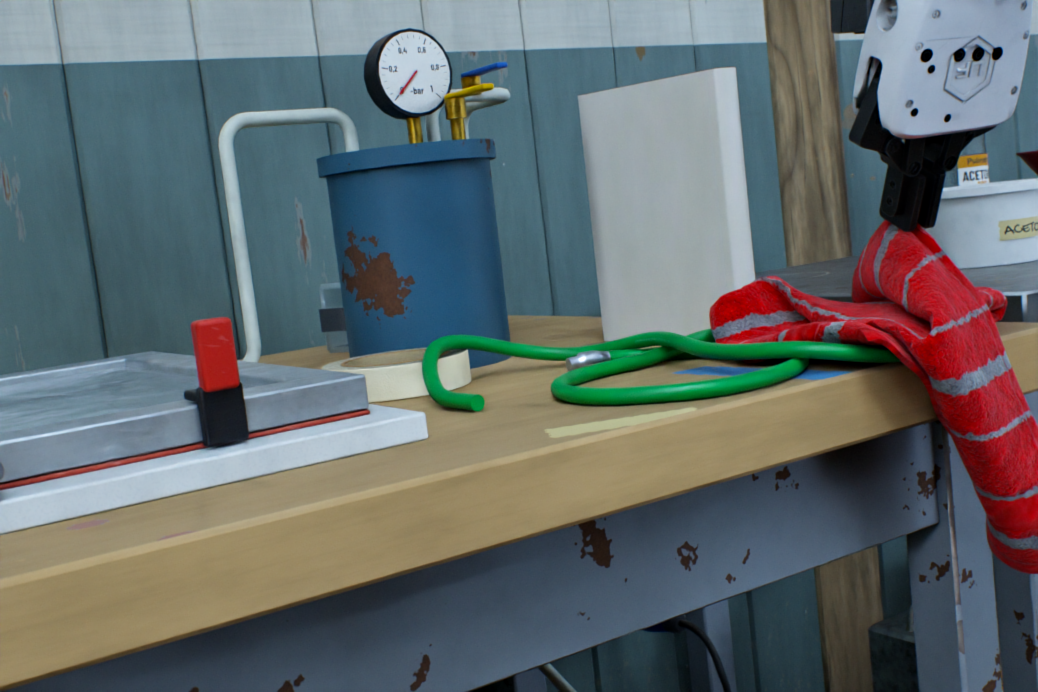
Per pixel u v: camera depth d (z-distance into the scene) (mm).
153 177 1273
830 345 763
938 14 723
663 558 745
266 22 1335
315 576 566
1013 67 765
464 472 609
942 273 798
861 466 840
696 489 695
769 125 1751
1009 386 801
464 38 1472
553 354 943
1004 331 864
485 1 1486
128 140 1258
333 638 626
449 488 603
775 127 1764
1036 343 861
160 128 1276
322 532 567
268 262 1345
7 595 492
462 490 608
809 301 848
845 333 761
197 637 587
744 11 1717
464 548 609
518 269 1525
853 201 1851
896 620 1519
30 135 1206
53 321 1223
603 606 721
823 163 1813
